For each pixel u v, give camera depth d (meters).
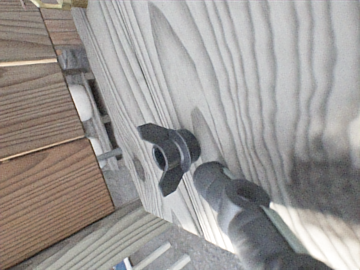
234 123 0.088
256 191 0.077
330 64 0.054
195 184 0.092
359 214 0.060
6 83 0.235
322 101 0.059
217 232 0.127
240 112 0.084
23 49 0.251
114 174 2.815
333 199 0.064
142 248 2.786
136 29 0.133
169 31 0.106
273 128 0.074
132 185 2.204
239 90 0.081
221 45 0.082
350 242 0.064
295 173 0.072
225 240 0.122
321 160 0.064
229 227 0.071
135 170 0.230
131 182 2.200
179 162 0.112
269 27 0.064
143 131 0.108
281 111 0.069
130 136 0.208
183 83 0.109
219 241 0.128
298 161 0.070
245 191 0.076
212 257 1.203
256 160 0.085
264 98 0.073
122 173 2.413
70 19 1.733
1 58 0.237
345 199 0.061
